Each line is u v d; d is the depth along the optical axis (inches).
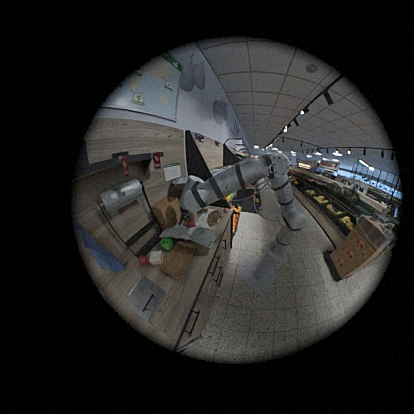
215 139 58.73
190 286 12.26
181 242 21.12
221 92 43.51
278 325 15.10
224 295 30.36
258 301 27.52
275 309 22.66
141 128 12.13
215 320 18.61
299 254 50.78
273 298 28.03
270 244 28.48
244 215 94.71
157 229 23.83
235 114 93.12
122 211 12.20
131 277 8.63
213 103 40.49
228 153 74.21
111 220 9.17
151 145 17.20
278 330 12.86
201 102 30.51
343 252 28.35
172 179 29.18
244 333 13.59
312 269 38.29
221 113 55.74
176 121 22.49
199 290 12.04
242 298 29.30
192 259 18.09
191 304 9.06
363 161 86.49
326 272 33.07
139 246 16.24
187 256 18.47
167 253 17.90
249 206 95.74
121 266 8.16
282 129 123.71
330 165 162.68
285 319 17.00
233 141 109.21
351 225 38.14
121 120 6.26
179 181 31.89
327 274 31.58
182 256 18.16
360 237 20.03
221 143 66.85
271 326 15.32
